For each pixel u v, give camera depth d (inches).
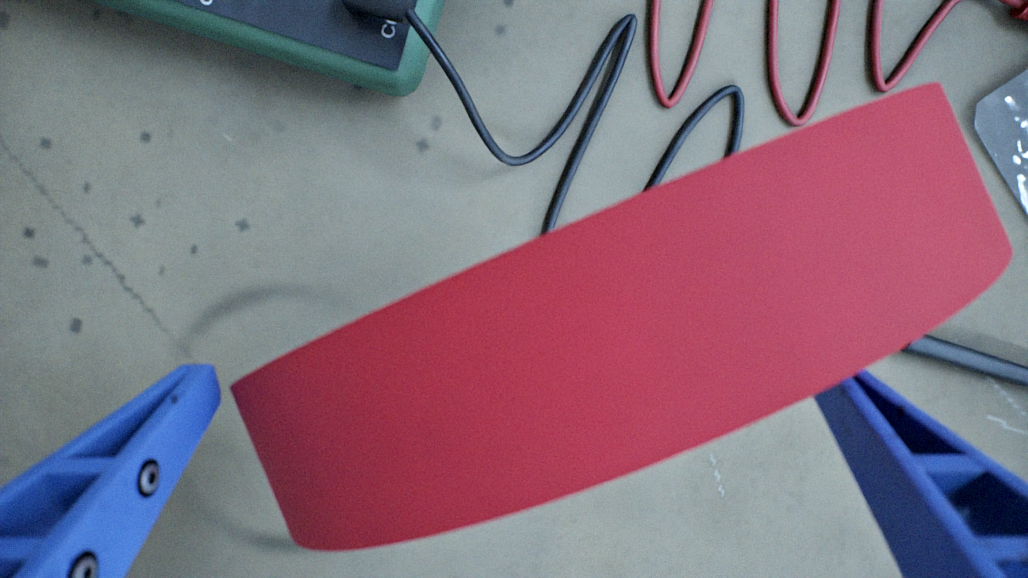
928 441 3.13
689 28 10.57
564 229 2.53
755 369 2.52
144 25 10.13
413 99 10.44
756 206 2.57
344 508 3.07
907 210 2.80
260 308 10.61
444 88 10.45
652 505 11.25
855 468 3.30
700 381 2.51
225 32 9.14
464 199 10.62
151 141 10.29
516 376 2.58
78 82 10.15
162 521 10.83
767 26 10.63
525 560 11.22
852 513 11.46
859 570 11.56
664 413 2.51
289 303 10.62
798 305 2.56
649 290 2.52
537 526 11.18
